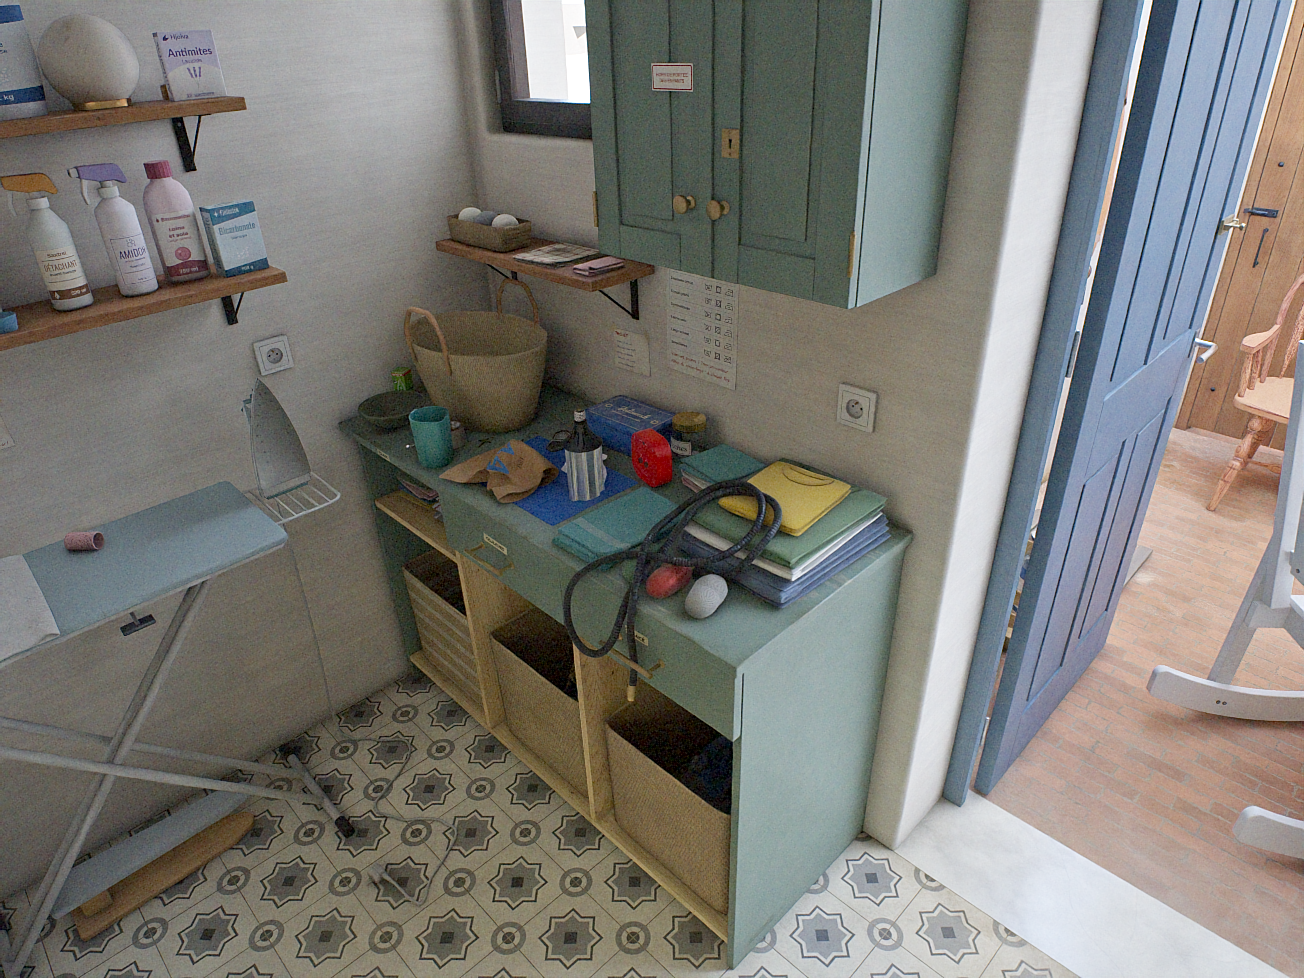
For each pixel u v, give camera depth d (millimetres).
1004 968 1730
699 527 1516
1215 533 3136
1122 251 1424
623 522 1628
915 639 1698
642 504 1686
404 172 2055
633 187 1441
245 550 1666
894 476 1585
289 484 1880
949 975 1724
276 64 1765
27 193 1534
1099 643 2519
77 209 1601
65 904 1802
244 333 1914
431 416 1925
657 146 1366
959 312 1365
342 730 2413
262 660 2235
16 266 1561
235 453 1994
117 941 1846
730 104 1227
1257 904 1820
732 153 1256
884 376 1518
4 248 1538
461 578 2023
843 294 1209
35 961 1804
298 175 1879
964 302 1352
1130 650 2583
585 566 1502
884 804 1957
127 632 1545
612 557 1480
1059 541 1761
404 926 1869
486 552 1812
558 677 2347
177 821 1998
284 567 2189
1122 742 2259
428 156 2085
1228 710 2286
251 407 1768
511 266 1918
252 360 1948
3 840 1896
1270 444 3658
